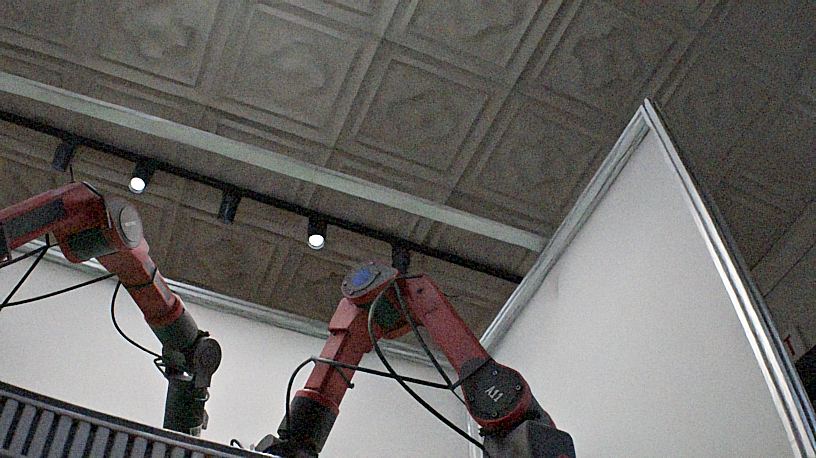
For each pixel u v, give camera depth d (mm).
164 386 1465
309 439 783
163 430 471
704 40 2941
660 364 1114
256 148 1418
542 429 615
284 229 3649
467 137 3292
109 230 783
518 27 2927
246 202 3528
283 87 3106
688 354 1053
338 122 3225
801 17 2848
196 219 3592
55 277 1543
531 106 3186
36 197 689
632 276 1271
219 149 1406
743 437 882
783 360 841
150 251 3736
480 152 3350
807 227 3606
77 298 1529
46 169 3350
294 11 2860
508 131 3275
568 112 3190
